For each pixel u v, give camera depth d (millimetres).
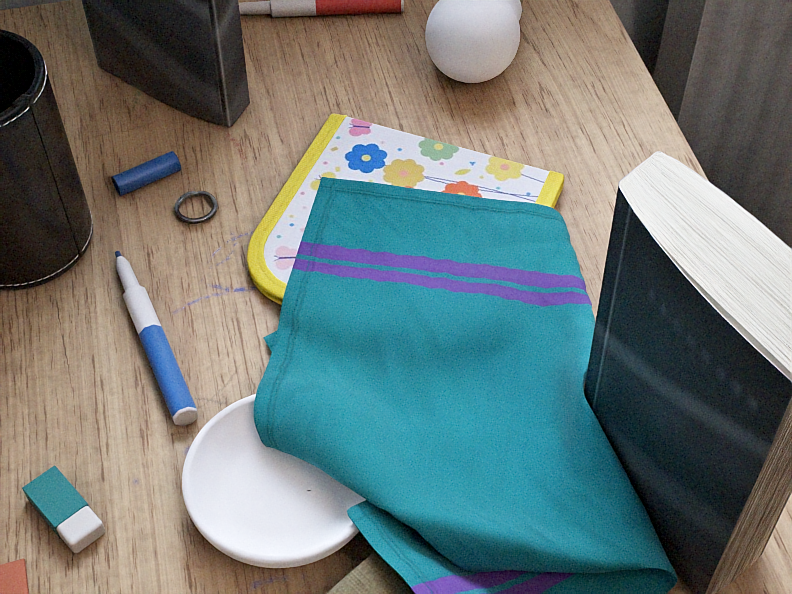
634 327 492
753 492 464
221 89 720
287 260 663
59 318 650
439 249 664
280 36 800
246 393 617
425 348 622
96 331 644
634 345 498
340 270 656
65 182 635
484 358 622
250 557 534
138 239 686
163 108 756
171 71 729
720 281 433
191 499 554
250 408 589
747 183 1120
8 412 612
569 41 793
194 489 561
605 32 798
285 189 697
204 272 670
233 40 707
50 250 649
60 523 559
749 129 1069
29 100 582
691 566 534
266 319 648
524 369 621
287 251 667
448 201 688
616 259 488
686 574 542
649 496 544
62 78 775
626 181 466
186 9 683
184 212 699
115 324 647
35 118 591
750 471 455
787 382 408
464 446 582
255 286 663
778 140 1090
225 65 707
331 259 662
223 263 674
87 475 588
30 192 614
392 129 729
